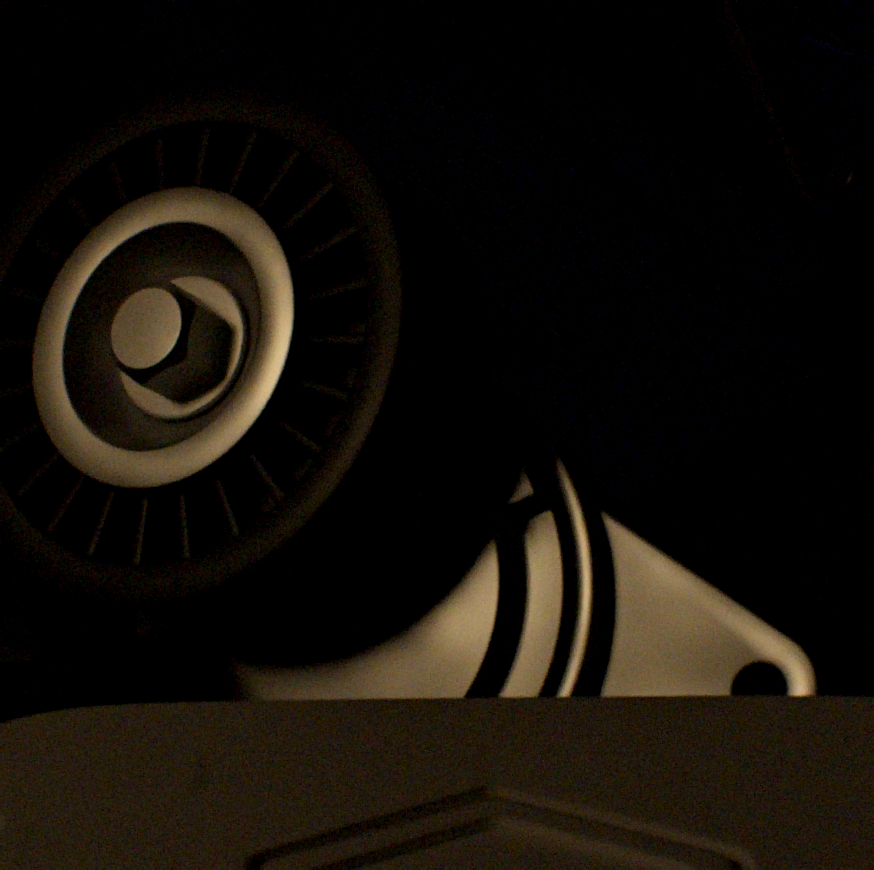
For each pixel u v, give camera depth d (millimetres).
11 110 496
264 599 239
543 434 243
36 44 479
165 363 232
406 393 228
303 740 177
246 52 447
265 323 229
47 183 250
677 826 163
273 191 237
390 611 240
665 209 436
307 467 232
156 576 229
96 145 248
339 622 243
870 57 331
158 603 228
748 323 445
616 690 236
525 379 482
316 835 162
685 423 471
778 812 165
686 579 236
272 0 434
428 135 445
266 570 231
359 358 232
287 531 223
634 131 426
